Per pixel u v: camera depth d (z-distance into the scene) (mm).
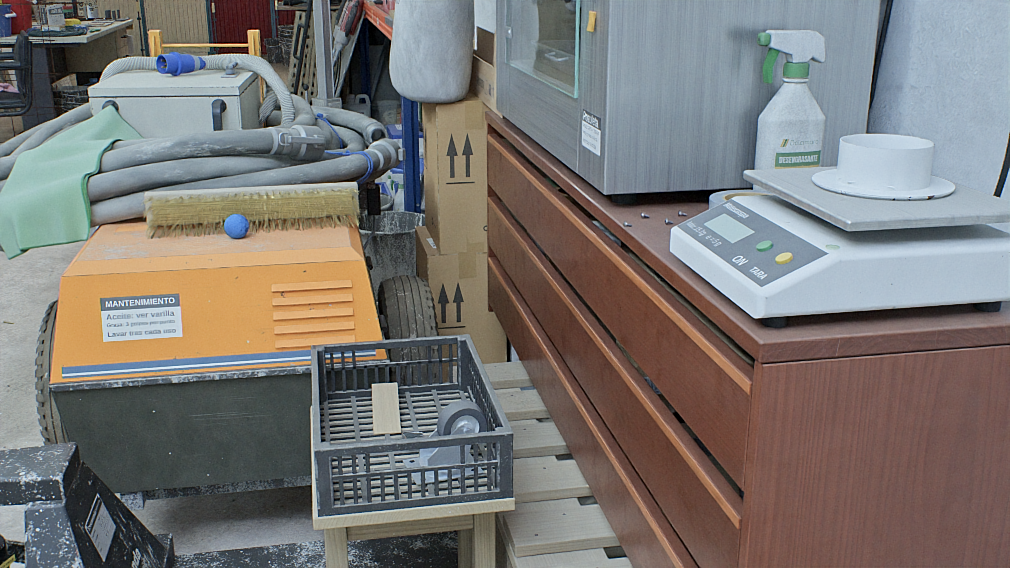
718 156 1474
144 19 11856
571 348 1734
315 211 1941
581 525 1606
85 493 1548
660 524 1333
